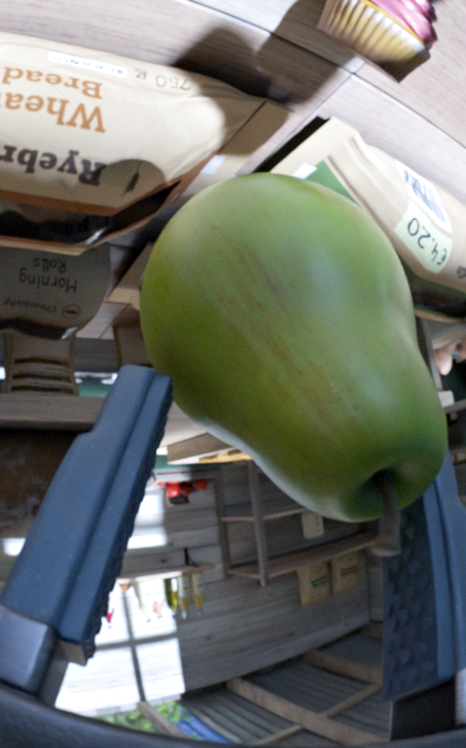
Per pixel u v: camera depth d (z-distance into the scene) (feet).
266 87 0.919
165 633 7.197
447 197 1.227
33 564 0.171
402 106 0.973
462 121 1.002
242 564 8.353
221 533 8.404
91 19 0.694
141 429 0.254
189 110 0.766
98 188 0.713
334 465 0.197
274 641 8.057
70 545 0.183
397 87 0.906
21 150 0.621
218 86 0.839
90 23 0.703
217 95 0.841
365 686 6.548
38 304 1.283
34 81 0.610
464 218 1.268
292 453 0.217
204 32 0.759
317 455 0.204
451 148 1.119
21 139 0.611
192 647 7.290
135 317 2.151
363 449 0.190
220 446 1.389
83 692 6.007
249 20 0.734
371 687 6.273
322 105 0.980
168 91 0.772
